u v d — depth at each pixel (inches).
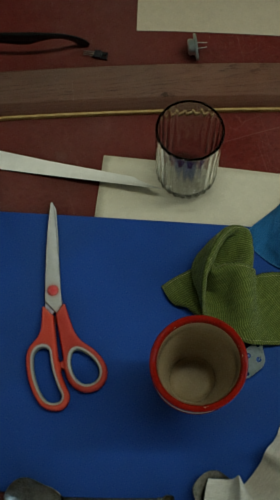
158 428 25.50
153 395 25.90
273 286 27.13
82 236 27.94
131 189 28.78
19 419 25.59
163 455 25.18
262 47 31.12
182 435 25.42
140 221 28.15
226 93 29.52
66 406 25.50
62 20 31.62
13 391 25.93
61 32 31.39
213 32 31.34
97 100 29.48
